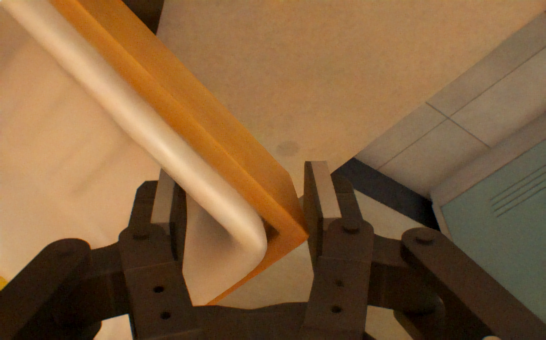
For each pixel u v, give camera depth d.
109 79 0.186
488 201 1.599
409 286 0.174
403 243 0.172
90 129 0.223
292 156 0.420
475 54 0.377
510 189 1.565
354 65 0.370
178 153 0.189
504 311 0.149
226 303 1.023
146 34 0.215
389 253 0.177
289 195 0.215
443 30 0.360
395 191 1.678
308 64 0.364
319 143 0.415
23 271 0.161
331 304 0.143
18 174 0.237
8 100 0.227
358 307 0.142
